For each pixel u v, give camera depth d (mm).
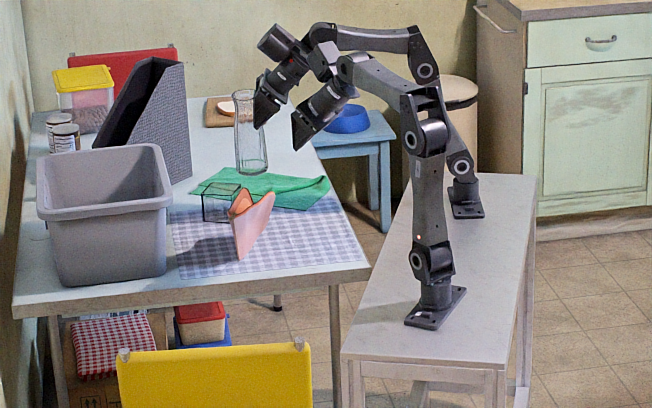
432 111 2639
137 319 3754
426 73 3084
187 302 2997
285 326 4300
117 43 4834
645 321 4235
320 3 4908
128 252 2913
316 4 4907
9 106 3854
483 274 2889
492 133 4981
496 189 3336
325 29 3031
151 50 4397
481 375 2552
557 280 4534
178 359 2472
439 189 2665
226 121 3880
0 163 3422
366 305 2774
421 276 2697
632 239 4819
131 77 3415
